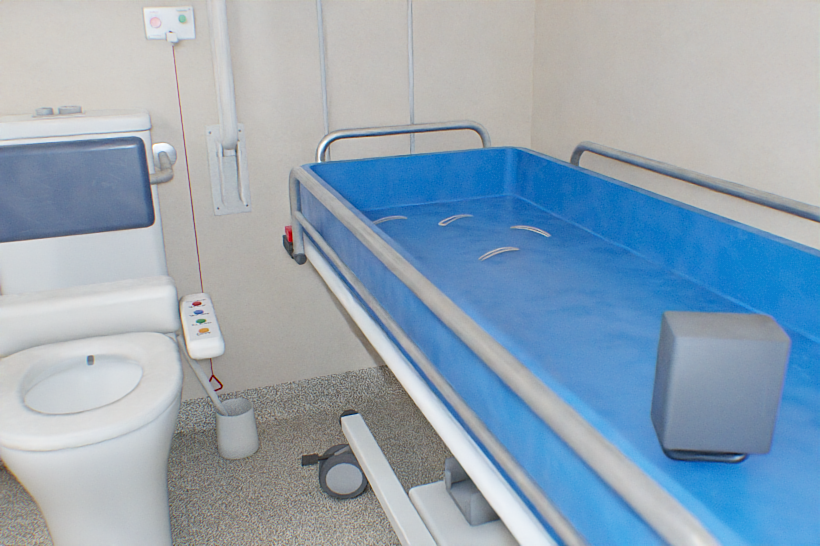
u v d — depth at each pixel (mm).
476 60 2153
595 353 1175
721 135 1538
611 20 1834
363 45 2032
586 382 1087
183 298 1774
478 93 2187
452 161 2051
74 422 1329
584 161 2029
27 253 1747
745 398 823
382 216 1949
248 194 2044
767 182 1441
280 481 1967
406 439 2144
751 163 1472
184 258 2048
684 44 1605
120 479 1401
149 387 1446
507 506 852
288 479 1974
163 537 1613
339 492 1878
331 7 1973
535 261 1592
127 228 1654
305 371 2277
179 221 2012
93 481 1370
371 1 2003
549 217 1910
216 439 2163
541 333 1249
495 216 1929
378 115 2106
